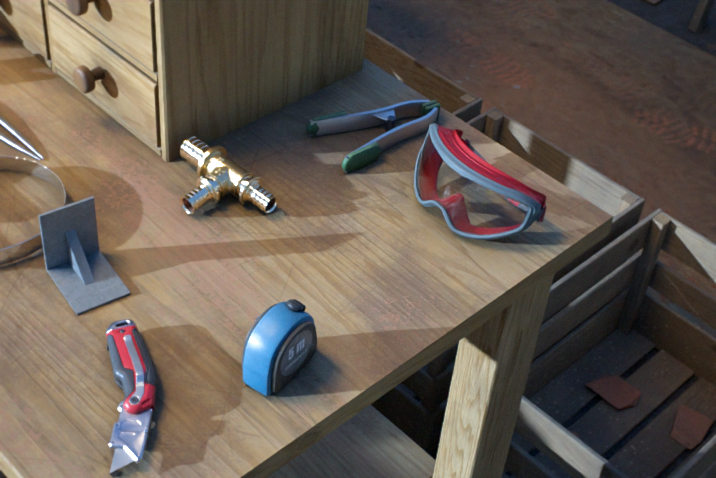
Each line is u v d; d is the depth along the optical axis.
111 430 0.971
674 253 2.140
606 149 2.751
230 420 0.988
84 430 0.969
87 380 1.009
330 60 1.352
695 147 2.784
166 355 1.038
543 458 2.046
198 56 1.189
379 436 1.676
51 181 1.197
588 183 2.224
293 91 1.333
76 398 0.993
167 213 1.182
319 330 1.075
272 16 1.238
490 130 2.325
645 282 2.199
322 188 1.231
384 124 1.325
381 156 1.280
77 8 1.174
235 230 1.170
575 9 3.234
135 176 1.222
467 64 2.981
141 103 1.221
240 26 1.210
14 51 1.378
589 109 2.871
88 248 1.118
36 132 1.265
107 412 0.985
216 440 0.971
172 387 1.011
